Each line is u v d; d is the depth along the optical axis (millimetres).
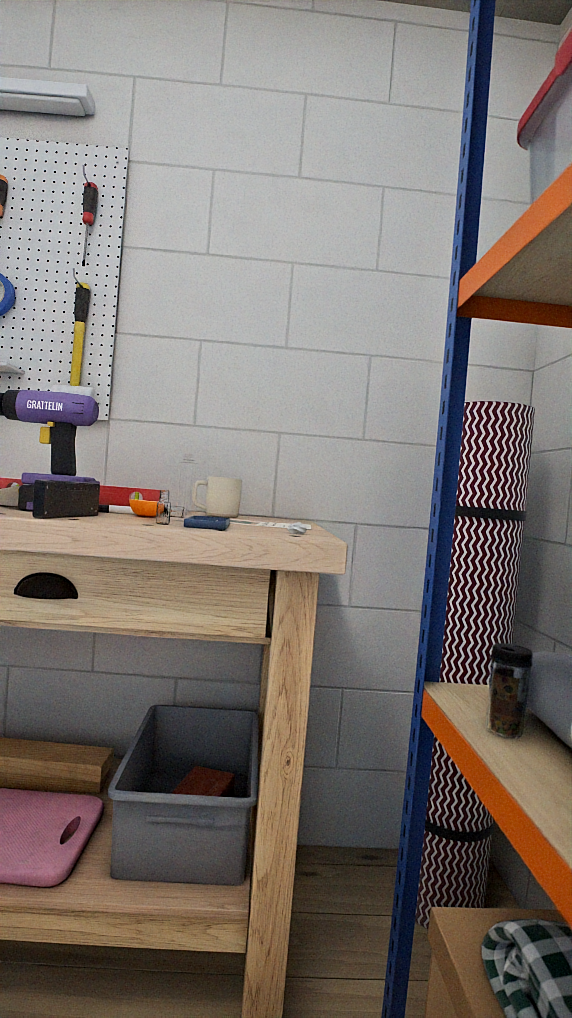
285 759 881
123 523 861
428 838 1200
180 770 1326
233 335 1400
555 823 462
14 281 1348
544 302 798
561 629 1214
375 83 1389
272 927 892
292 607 872
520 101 1407
